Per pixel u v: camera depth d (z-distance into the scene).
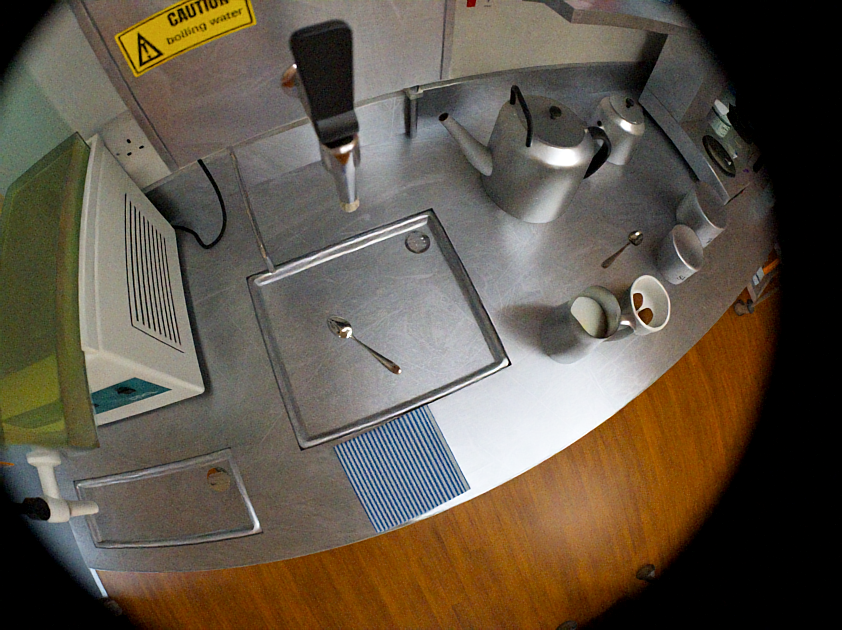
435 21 0.278
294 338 0.574
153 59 0.214
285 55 0.266
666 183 0.631
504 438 0.481
